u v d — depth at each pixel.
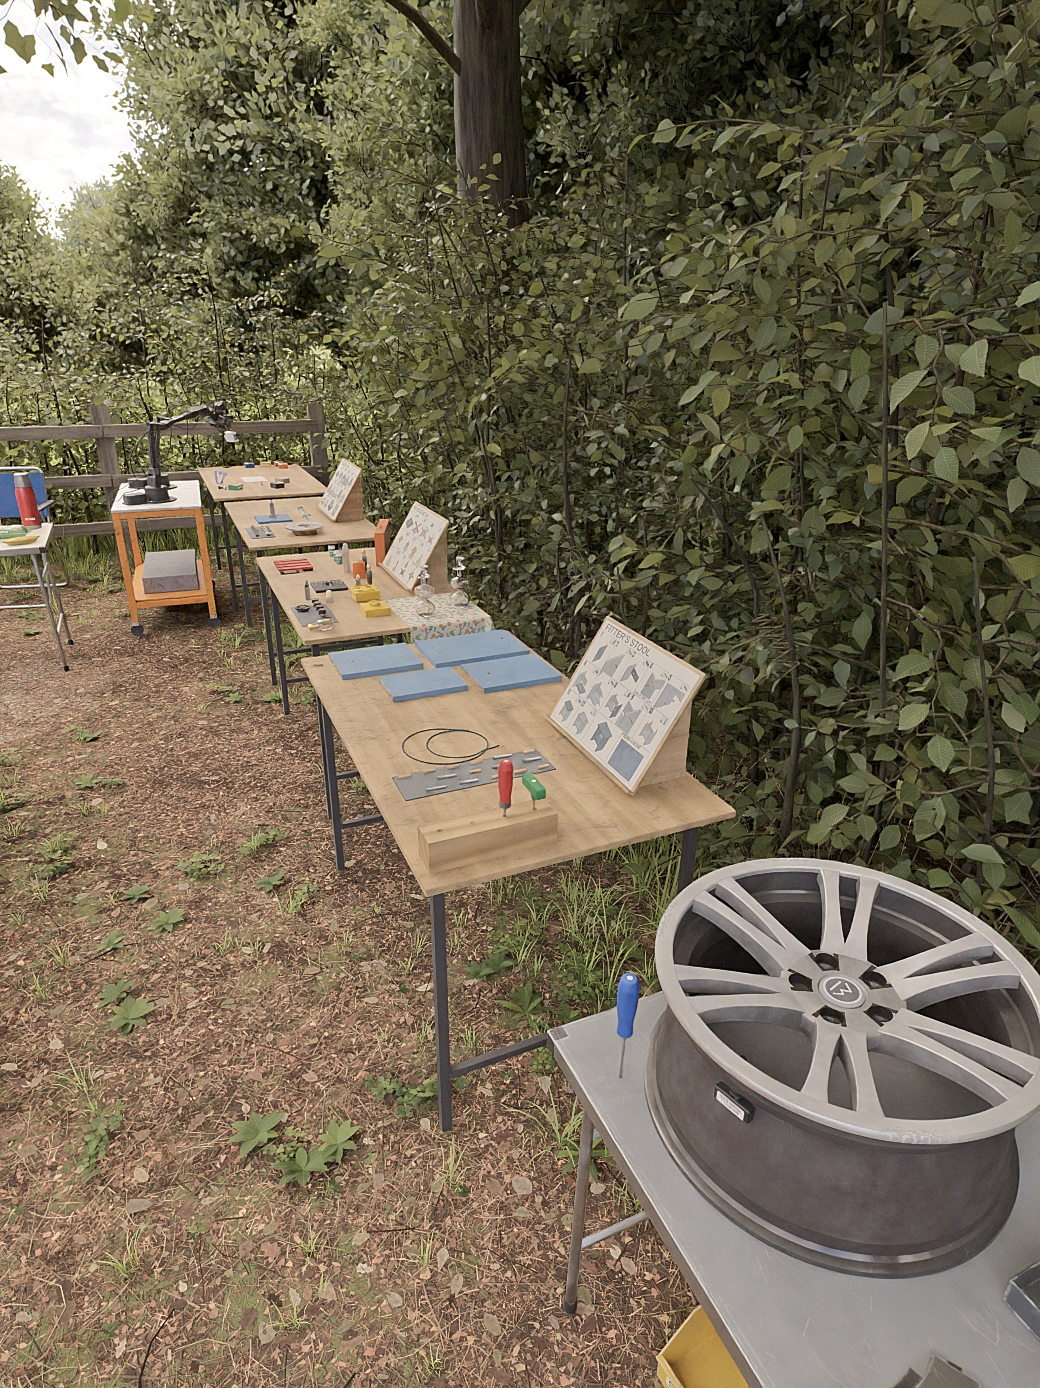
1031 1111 0.919
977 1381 0.887
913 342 2.317
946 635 2.275
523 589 4.116
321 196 17.326
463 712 2.283
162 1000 2.303
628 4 7.129
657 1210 1.056
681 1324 1.568
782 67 6.873
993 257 1.662
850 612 3.594
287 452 6.842
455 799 1.858
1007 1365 0.901
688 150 8.539
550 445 4.465
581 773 1.977
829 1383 0.883
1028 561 1.681
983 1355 0.910
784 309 2.248
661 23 7.373
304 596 3.250
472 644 2.728
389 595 3.279
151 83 15.297
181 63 14.755
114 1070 2.085
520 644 2.735
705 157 7.607
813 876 1.343
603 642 2.153
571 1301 1.569
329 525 4.431
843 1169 0.968
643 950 2.508
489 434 4.178
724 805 1.852
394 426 5.925
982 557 1.842
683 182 7.216
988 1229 1.026
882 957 1.341
